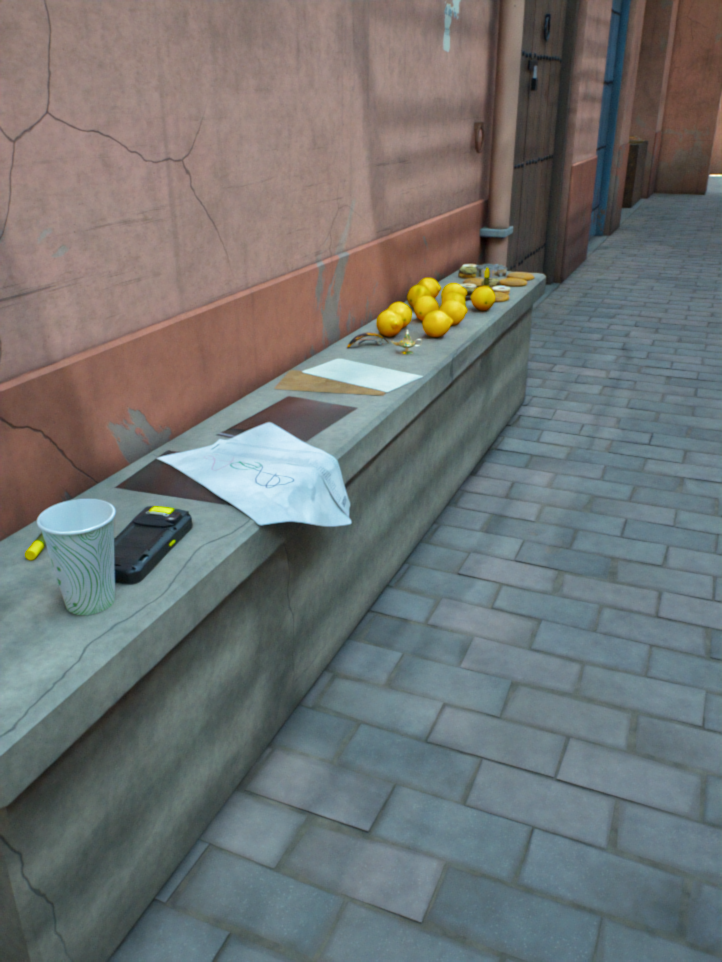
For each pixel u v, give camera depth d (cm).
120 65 115.2
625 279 473.0
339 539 146.3
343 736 135.7
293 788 125.0
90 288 116.9
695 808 121.5
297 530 129.4
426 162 234.0
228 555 104.4
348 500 133.3
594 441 250.8
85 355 116.8
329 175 179.7
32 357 108.9
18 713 76.5
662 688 145.7
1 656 84.3
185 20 126.5
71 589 89.2
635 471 231.2
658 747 132.9
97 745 90.5
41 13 101.2
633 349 341.6
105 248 118.4
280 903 107.2
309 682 144.3
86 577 88.6
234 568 106.3
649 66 801.7
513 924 104.3
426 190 237.7
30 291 106.8
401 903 107.1
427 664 152.3
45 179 106.0
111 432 124.4
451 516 206.2
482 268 267.8
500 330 220.0
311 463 127.6
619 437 253.2
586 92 442.7
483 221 293.7
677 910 106.3
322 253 182.7
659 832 117.3
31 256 106.0
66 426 115.2
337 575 148.3
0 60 96.8
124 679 88.0
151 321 130.8
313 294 179.2
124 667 87.6
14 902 83.6
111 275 120.5
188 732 108.3
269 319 163.2
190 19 127.6
